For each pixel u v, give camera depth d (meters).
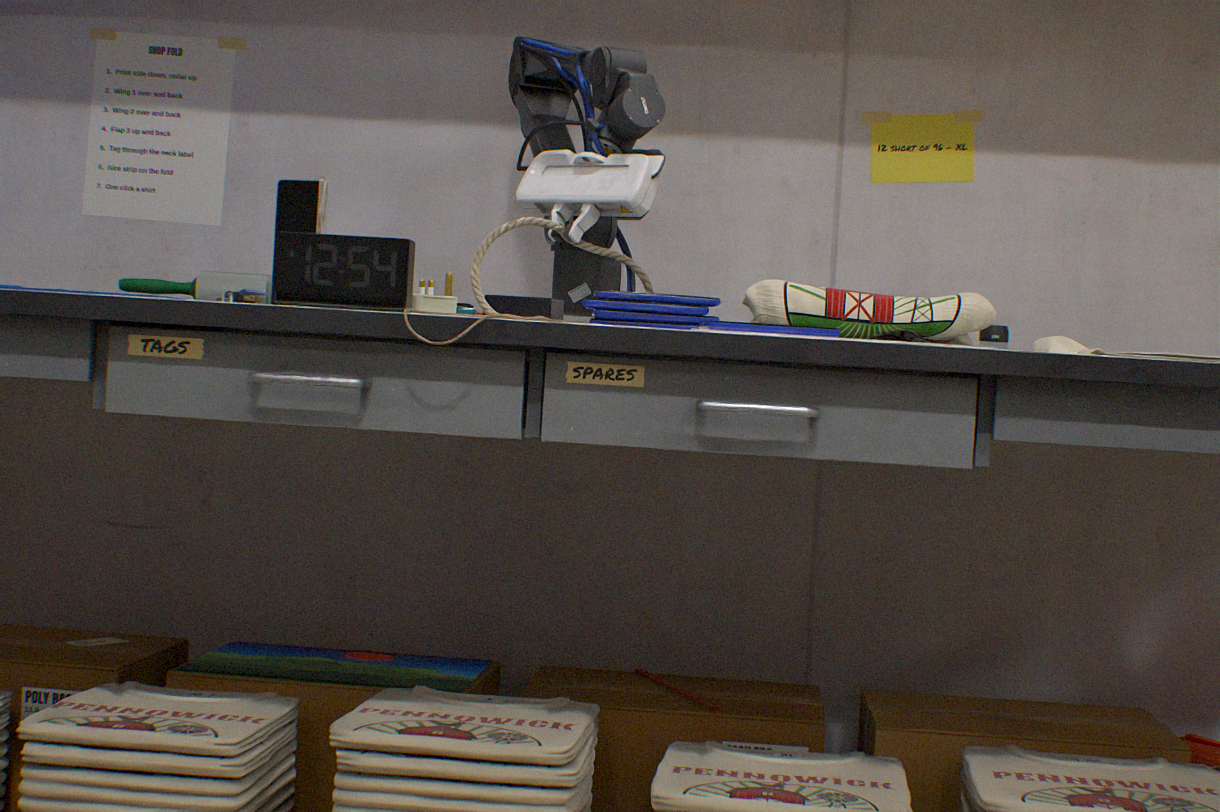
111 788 2.342
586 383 2.217
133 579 3.136
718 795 2.282
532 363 2.237
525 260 3.081
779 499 3.055
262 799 2.444
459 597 3.095
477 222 3.086
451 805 2.299
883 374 2.191
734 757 2.508
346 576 3.109
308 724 2.704
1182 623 3.009
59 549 3.145
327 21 3.101
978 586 3.032
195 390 2.252
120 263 3.132
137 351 2.256
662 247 3.064
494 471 3.089
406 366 2.233
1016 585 3.028
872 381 2.192
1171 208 3.003
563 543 3.082
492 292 3.086
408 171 3.094
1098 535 3.017
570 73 2.844
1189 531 3.006
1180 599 3.009
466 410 2.228
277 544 3.117
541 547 3.084
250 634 3.122
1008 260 3.023
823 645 3.052
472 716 2.447
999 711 2.813
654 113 2.569
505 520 3.088
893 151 3.034
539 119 2.856
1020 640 3.028
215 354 2.250
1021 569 3.027
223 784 2.331
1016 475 3.026
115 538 3.138
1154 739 2.660
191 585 3.129
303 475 3.113
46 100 3.138
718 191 3.056
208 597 3.127
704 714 2.662
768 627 3.058
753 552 3.059
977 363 2.145
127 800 2.336
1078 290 3.015
